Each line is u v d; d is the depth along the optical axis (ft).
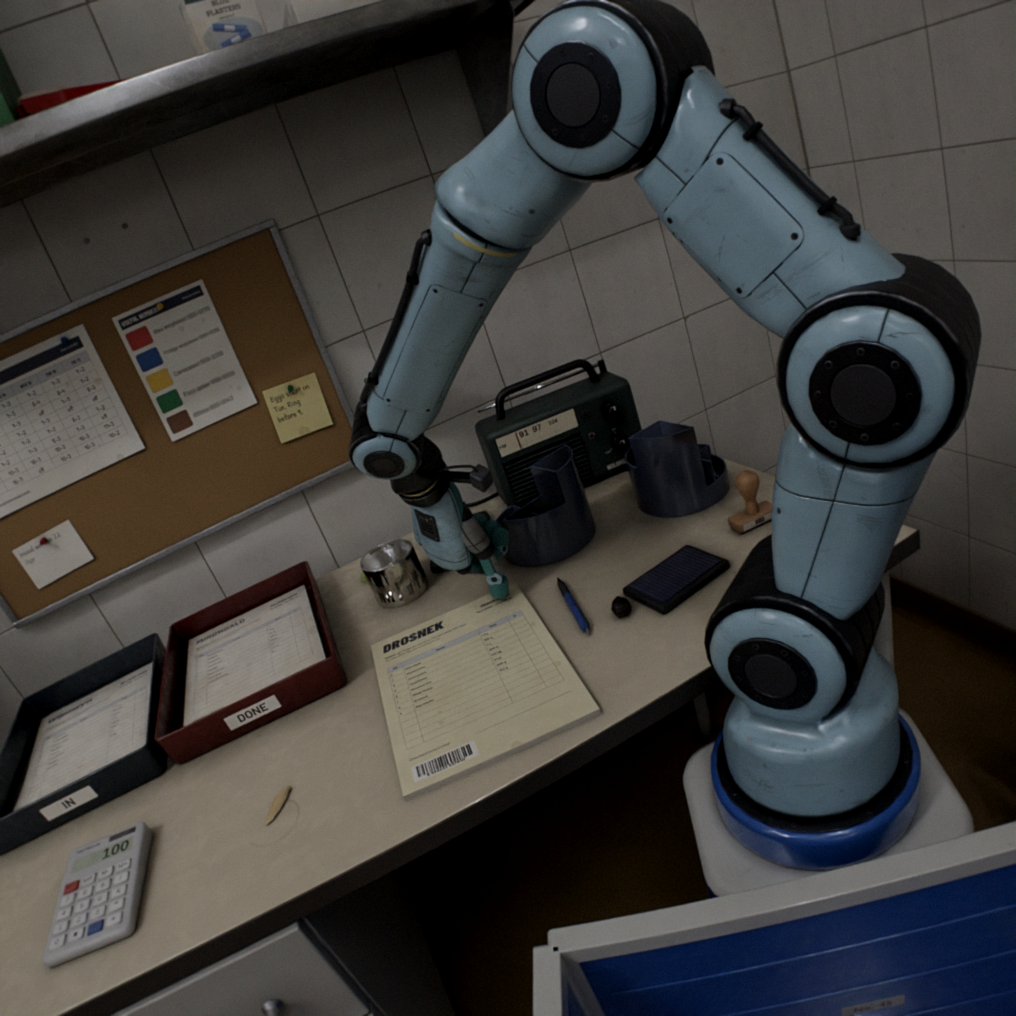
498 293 1.918
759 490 3.199
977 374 4.046
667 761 5.124
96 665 3.511
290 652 3.174
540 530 3.171
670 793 4.852
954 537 4.787
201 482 3.657
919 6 3.280
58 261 3.132
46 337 3.167
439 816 2.108
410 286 1.919
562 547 3.218
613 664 2.486
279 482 3.816
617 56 1.224
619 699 2.318
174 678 3.240
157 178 3.190
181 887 2.138
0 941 2.128
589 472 3.761
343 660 3.087
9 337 3.092
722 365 4.718
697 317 4.538
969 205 3.589
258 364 3.593
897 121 3.740
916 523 5.095
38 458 3.303
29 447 3.272
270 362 3.613
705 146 1.282
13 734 3.134
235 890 2.065
